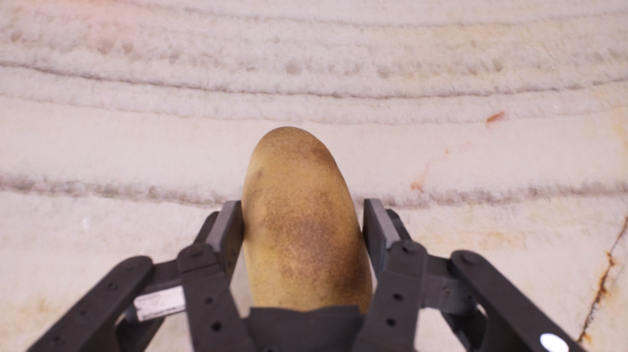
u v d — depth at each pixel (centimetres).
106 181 20.1
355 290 13.6
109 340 8.6
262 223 14.4
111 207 19.6
